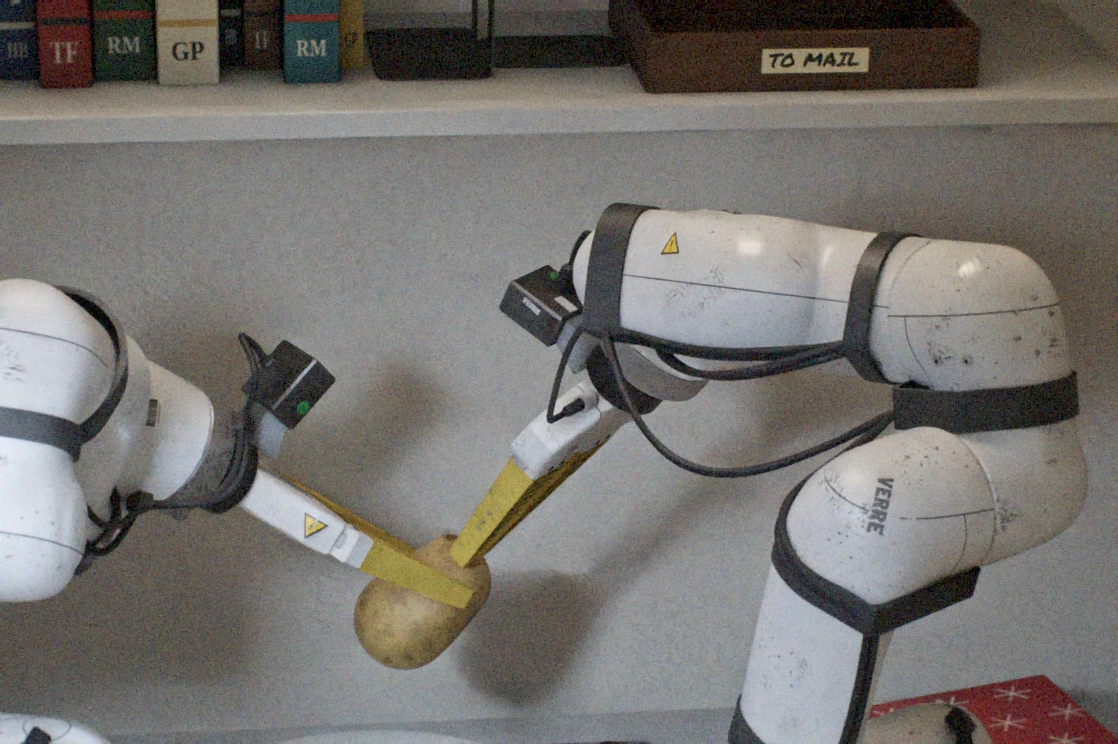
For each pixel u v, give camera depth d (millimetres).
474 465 2200
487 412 2185
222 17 1887
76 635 2211
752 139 2129
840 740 1474
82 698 2232
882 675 2315
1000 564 2290
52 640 2210
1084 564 2300
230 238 2107
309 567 2215
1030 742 2112
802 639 1472
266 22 1881
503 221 2128
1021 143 2157
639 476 2221
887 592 1444
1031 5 2086
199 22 1844
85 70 1843
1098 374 2238
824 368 1580
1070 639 2324
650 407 1730
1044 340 1484
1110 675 2342
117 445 1583
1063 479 1499
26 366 1444
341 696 2260
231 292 2122
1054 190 2175
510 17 2028
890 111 1857
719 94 1860
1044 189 2173
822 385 2211
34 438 1436
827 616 1457
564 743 2222
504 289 2149
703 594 2267
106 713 2240
